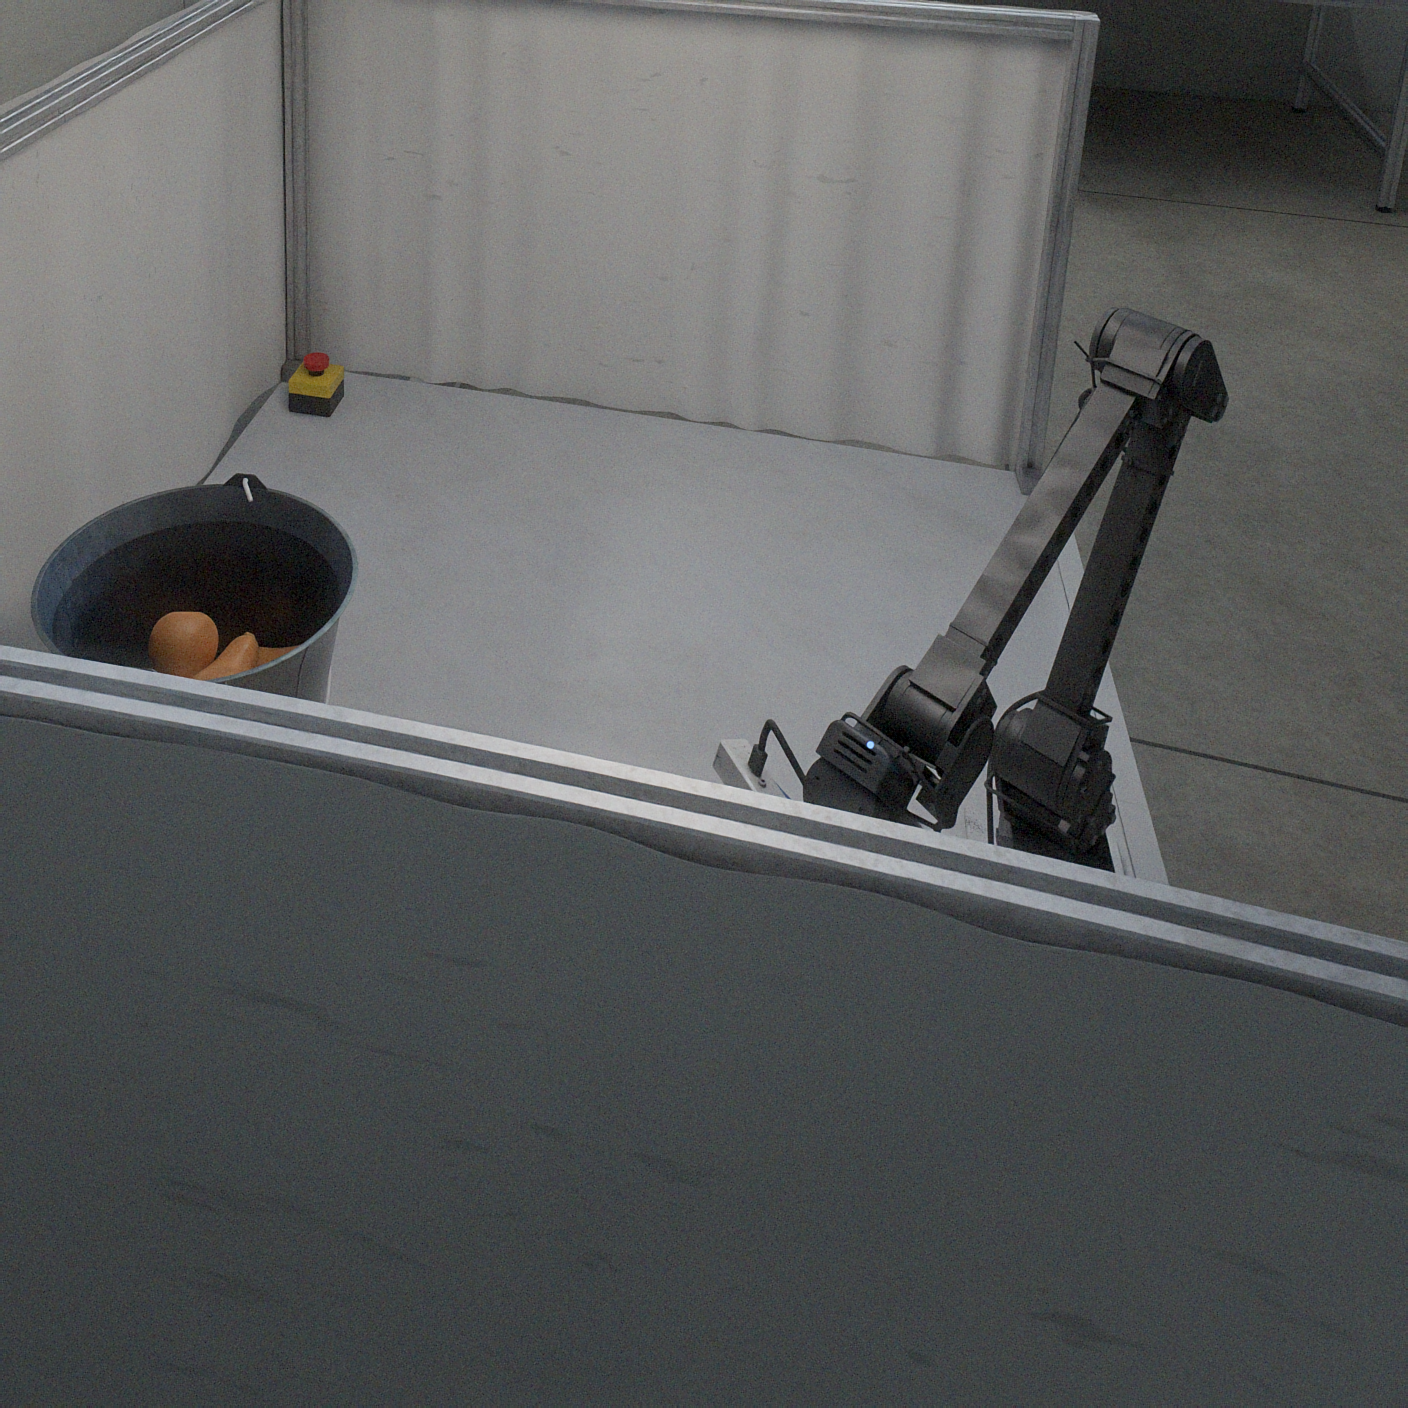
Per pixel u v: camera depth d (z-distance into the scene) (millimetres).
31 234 1588
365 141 2298
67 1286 756
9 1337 770
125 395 1828
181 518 1650
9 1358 773
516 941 640
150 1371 757
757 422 2253
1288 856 2524
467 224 2299
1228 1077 577
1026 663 1774
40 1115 731
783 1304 652
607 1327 677
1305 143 6032
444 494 2070
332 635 1484
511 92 2225
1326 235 5103
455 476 2114
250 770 654
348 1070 681
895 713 1205
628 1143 648
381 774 651
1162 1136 588
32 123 1486
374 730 670
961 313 2146
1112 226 5121
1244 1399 609
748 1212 642
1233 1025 571
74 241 1677
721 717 1668
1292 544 3363
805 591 1886
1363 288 4696
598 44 2172
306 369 2296
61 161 1629
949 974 590
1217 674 2938
